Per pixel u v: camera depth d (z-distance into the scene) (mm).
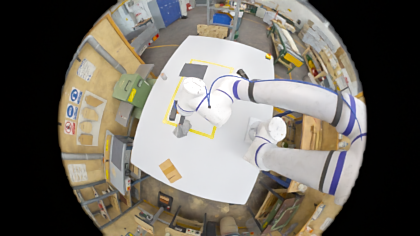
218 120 371
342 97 53
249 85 289
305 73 2060
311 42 2126
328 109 100
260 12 2287
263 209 1054
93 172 461
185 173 752
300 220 432
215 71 905
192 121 823
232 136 805
